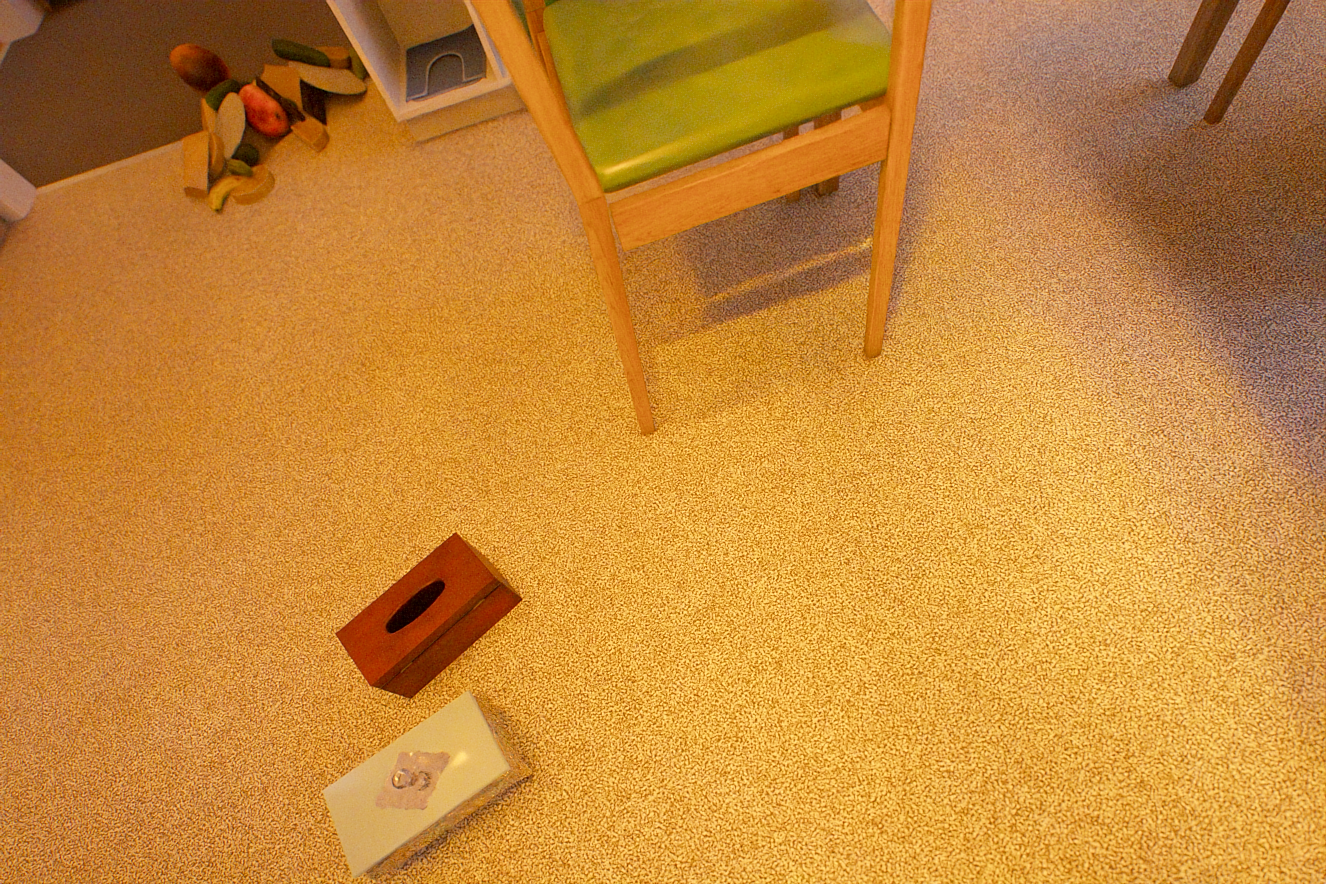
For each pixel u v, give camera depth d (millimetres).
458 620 970
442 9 1586
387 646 942
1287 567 863
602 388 1198
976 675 879
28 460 1404
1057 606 896
